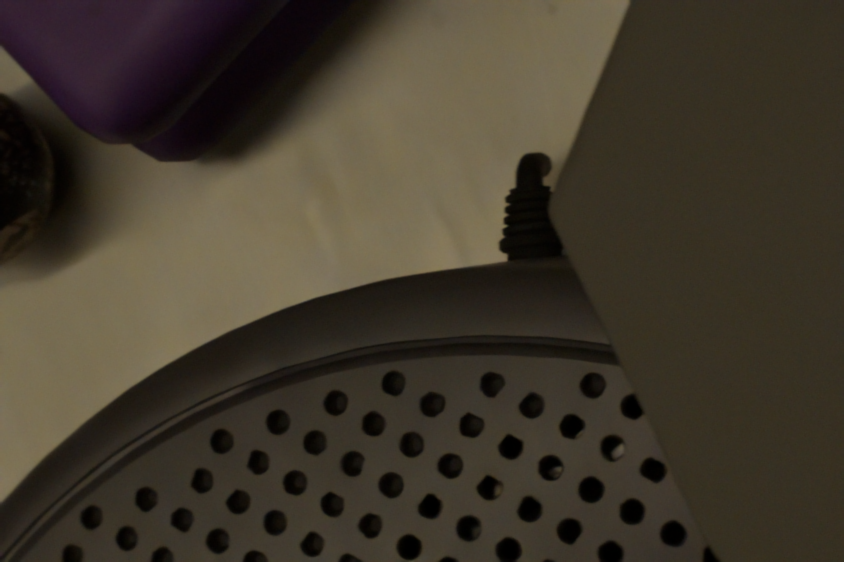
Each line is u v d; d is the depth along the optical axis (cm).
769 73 8.7
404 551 22.9
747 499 8.6
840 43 8.3
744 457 8.7
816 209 8.3
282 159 29.4
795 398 8.3
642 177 9.7
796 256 8.4
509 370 22.6
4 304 30.3
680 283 9.3
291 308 23.6
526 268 23.0
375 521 23.0
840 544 8.0
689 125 9.3
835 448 8.1
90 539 23.7
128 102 26.6
